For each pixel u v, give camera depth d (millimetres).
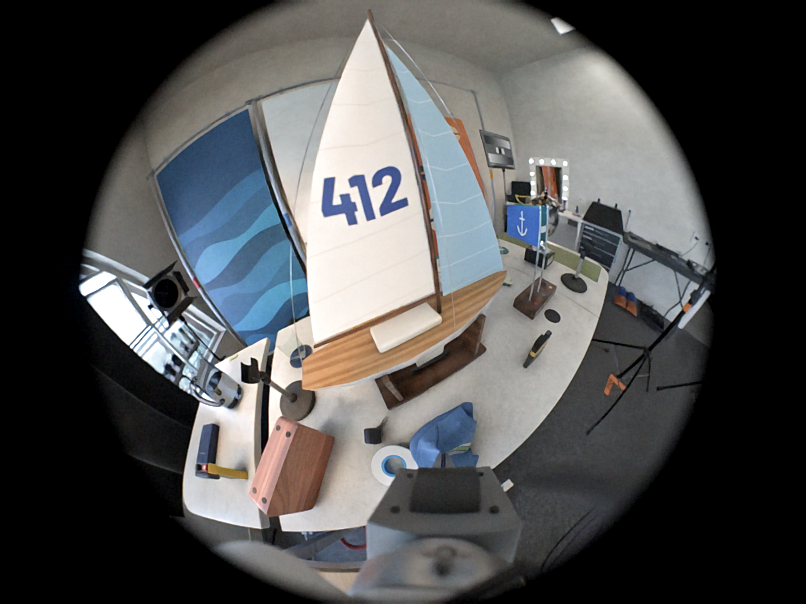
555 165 1106
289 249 989
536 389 234
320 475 171
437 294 258
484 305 266
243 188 635
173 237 426
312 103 526
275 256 960
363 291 212
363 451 225
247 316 1017
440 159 167
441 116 128
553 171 1184
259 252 889
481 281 317
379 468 183
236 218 700
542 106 700
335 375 221
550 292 383
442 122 134
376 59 62
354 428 269
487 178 1644
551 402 196
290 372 414
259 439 241
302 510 91
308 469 156
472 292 301
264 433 274
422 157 153
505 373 292
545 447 422
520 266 581
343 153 126
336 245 174
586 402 468
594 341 727
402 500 53
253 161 579
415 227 197
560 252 590
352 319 222
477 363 335
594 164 652
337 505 125
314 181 127
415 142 1102
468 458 157
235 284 876
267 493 74
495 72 691
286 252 988
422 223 196
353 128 114
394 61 67
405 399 297
